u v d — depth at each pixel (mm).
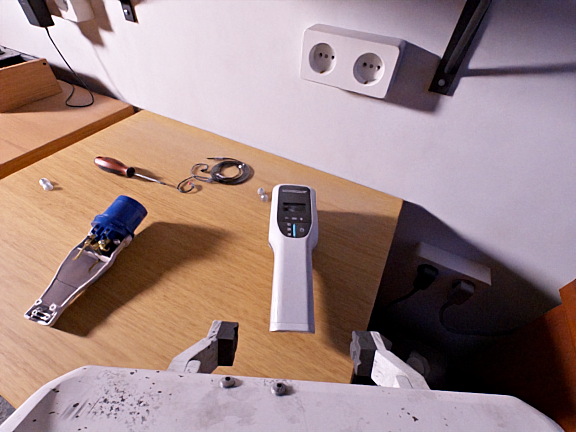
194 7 461
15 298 322
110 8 541
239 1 422
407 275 627
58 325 304
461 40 287
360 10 360
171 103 629
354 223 440
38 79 642
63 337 296
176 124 620
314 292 351
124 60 612
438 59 355
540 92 330
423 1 327
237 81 513
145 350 292
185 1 462
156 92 629
